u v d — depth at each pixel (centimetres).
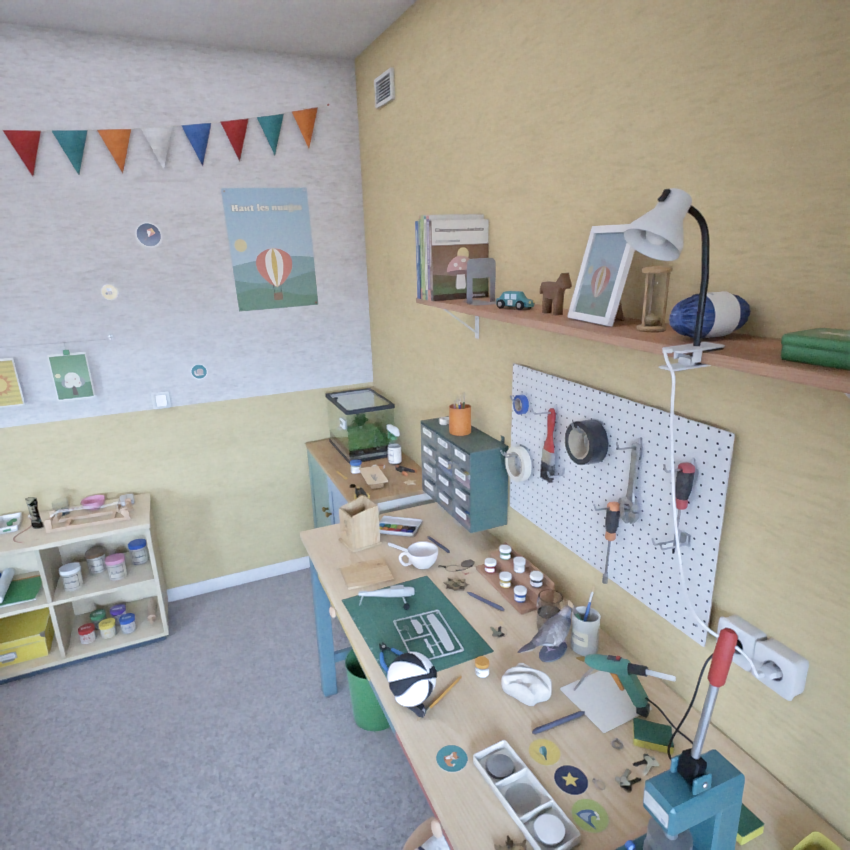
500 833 111.6
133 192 258.2
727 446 116.9
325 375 315.3
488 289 196.9
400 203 254.3
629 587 150.3
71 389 264.6
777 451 110.0
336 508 273.7
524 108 164.6
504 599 181.6
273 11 220.0
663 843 98.3
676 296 125.7
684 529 130.4
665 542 130.2
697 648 135.6
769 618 117.1
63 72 238.3
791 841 109.4
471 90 188.5
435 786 121.2
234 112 265.1
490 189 186.6
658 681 147.3
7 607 255.4
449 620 172.0
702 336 107.6
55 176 246.1
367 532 212.6
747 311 108.2
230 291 284.8
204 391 292.8
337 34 245.6
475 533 222.3
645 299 117.5
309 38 249.5
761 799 117.2
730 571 123.8
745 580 120.8
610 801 117.2
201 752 221.5
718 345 99.0
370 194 286.5
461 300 189.4
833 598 104.8
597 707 139.0
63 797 206.6
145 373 279.9
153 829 193.9
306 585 324.5
